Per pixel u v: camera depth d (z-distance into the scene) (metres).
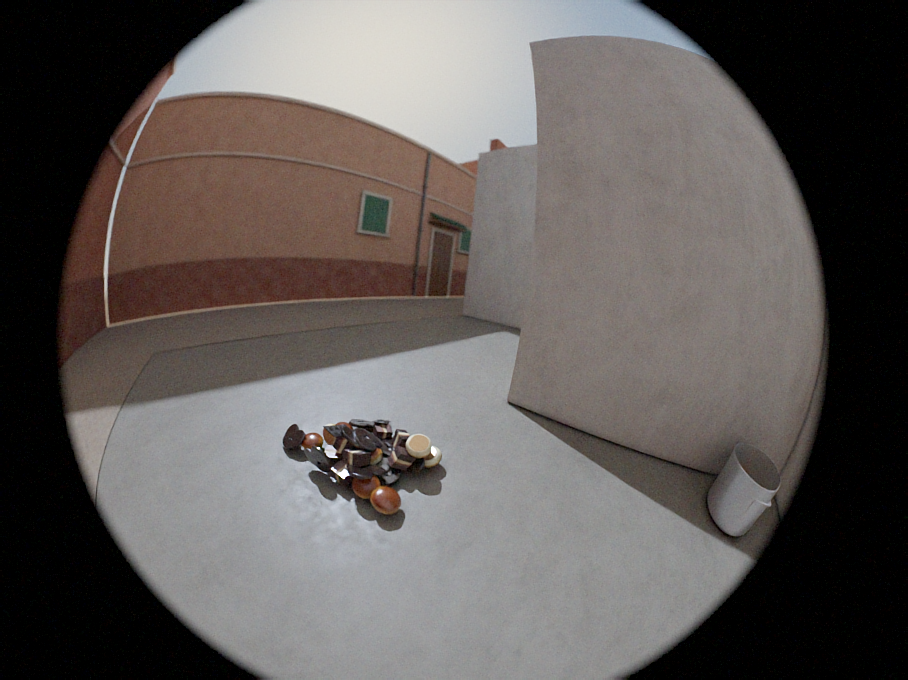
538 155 1.051
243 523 0.392
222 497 0.436
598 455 0.909
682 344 0.724
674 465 0.714
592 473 0.797
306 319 2.941
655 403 0.829
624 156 0.737
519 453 0.957
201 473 0.470
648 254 0.793
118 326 1.200
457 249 7.742
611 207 0.868
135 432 0.368
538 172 1.079
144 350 1.030
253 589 0.206
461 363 2.021
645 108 0.523
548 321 1.195
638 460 0.824
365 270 5.490
